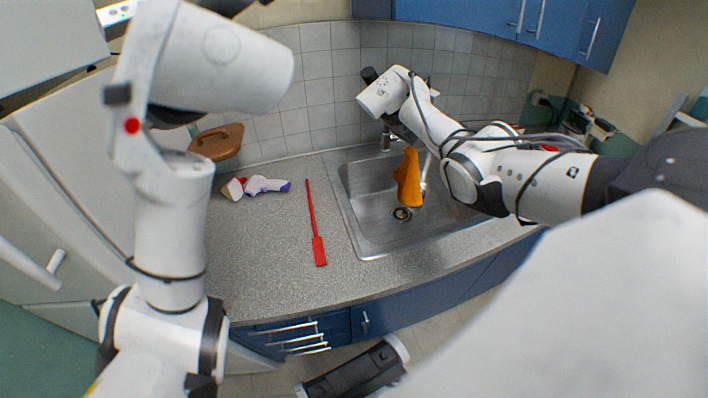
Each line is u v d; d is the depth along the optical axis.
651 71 0.484
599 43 0.480
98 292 0.263
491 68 0.843
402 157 0.926
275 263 0.577
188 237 0.150
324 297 0.510
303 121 0.833
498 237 0.603
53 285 0.150
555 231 0.083
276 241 0.628
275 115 0.785
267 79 0.144
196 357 0.146
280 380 1.009
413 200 0.772
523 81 0.924
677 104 0.351
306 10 0.572
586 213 0.138
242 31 0.120
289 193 0.768
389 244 0.610
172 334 0.146
